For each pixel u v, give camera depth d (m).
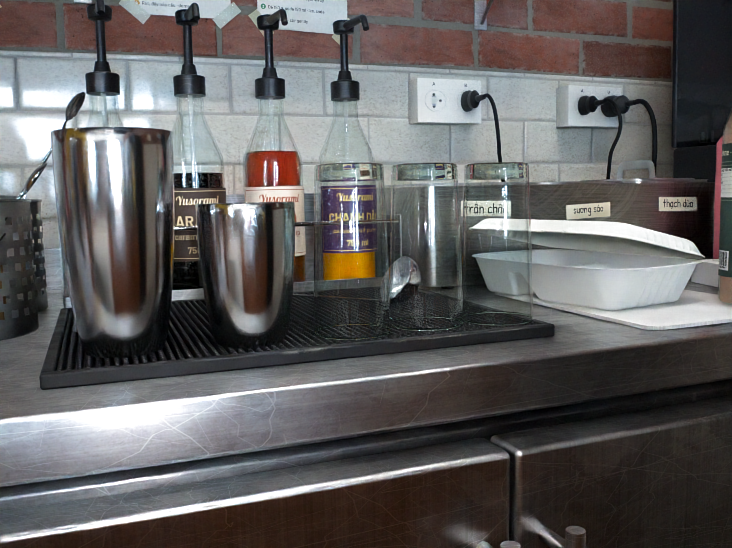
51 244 1.028
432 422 0.515
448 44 1.225
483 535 0.519
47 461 0.422
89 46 1.020
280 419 0.472
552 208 0.969
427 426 0.571
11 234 0.651
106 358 0.520
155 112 1.064
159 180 0.514
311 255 0.962
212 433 0.456
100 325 0.510
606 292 0.708
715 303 0.749
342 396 0.487
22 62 0.990
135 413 0.438
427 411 0.511
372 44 1.175
